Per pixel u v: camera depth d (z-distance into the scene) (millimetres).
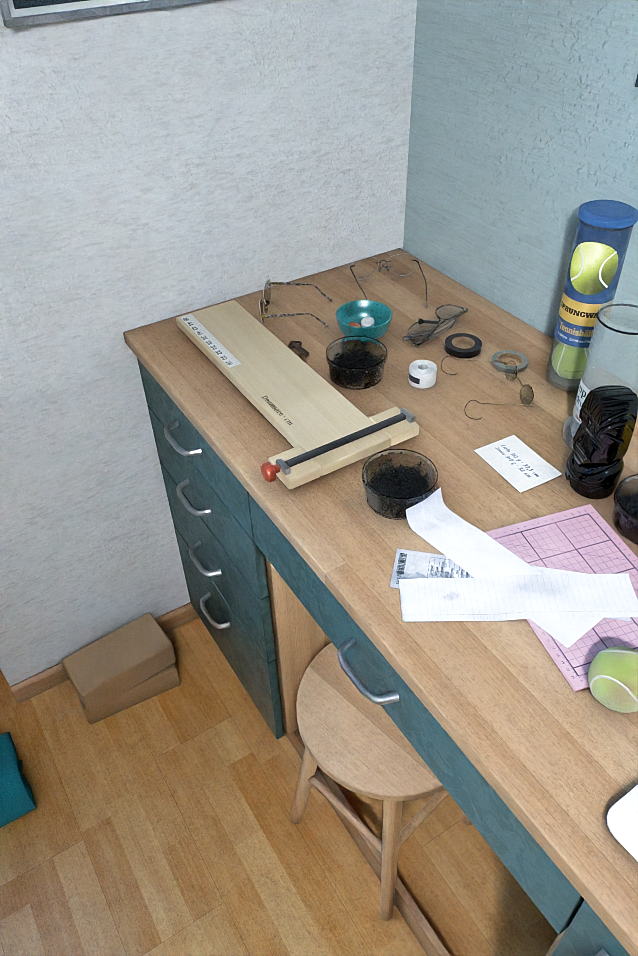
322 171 1400
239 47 1191
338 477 1043
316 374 1191
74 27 1054
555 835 671
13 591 1573
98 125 1144
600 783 706
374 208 1513
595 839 668
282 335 1333
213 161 1275
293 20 1212
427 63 1343
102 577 1689
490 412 1149
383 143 1437
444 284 1466
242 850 1498
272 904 1422
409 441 1099
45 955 1365
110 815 1556
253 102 1254
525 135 1212
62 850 1505
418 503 959
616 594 870
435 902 1419
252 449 1093
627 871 647
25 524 1492
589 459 963
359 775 1143
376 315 1334
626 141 1061
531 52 1143
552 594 872
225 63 1193
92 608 1728
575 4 1049
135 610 1810
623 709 733
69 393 1378
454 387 1201
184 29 1132
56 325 1290
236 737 1683
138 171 1216
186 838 1518
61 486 1487
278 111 1286
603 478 970
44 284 1238
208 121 1231
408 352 1282
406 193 1534
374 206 1510
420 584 893
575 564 908
